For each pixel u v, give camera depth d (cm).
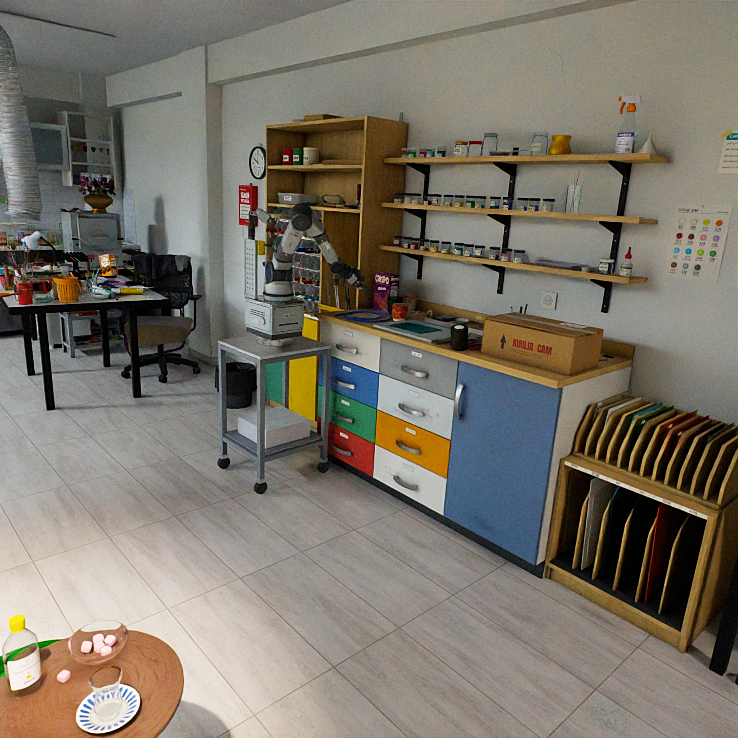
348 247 378.2
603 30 253.2
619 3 245.9
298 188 416.2
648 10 239.0
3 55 402.3
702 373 243.9
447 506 279.1
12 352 545.8
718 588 227.5
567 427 236.8
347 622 221.6
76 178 627.2
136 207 650.0
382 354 297.2
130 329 429.9
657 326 254.6
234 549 263.1
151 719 113.9
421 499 291.6
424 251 321.9
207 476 329.0
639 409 240.3
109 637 130.5
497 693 193.0
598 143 261.9
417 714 183.5
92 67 583.0
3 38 401.0
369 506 306.3
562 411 230.8
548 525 246.5
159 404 434.7
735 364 234.4
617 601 229.0
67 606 222.0
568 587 248.2
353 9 345.3
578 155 249.8
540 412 233.5
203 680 191.8
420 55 328.2
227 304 530.9
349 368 318.2
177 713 179.2
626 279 242.5
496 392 248.1
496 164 284.3
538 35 275.3
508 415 245.2
